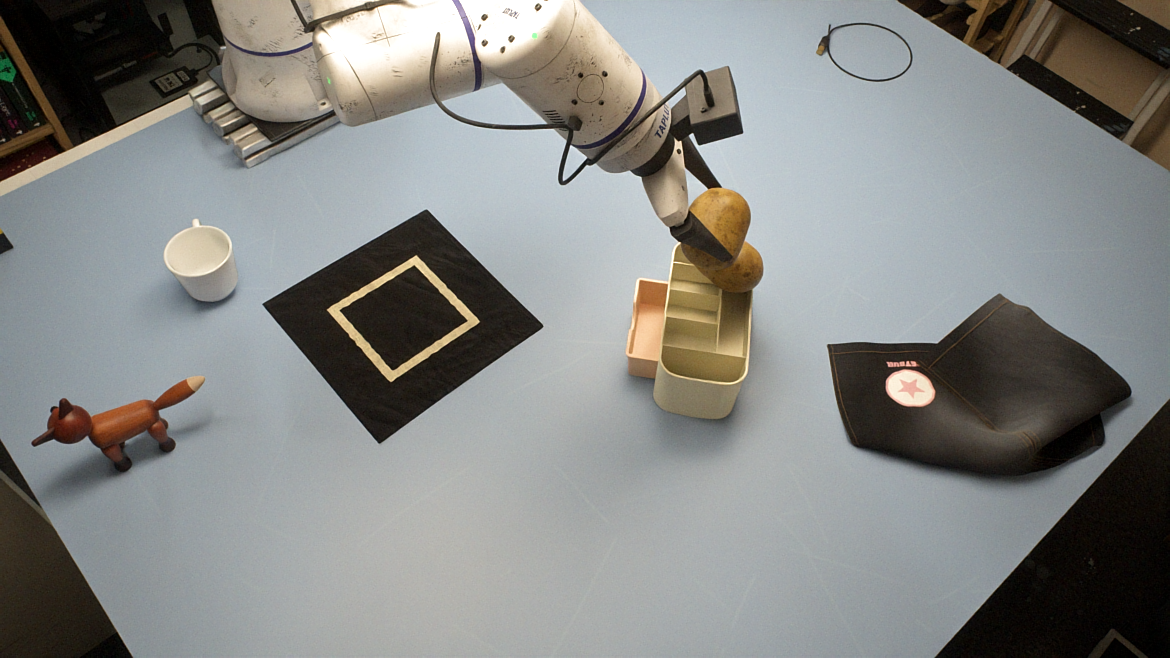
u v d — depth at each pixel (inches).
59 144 85.88
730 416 48.10
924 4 103.82
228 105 56.92
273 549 43.21
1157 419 87.78
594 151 36.26
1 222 53.21
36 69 107.81
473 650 41.04
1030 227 56.17
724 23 65.67
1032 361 50.24
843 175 57.95
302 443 46.27
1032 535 45.14
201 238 49.94
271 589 42.18
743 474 46.30
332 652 40.76
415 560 43.19
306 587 42.29
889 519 45.29
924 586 43.50
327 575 42.64
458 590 42.49
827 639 41.94
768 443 47.32
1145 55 89.36
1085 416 47.19
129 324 49.74
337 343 49.56
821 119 60.66
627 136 35.65
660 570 43.40
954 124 60.89
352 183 55.94
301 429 46.70
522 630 41.61
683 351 46.18
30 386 47.44
